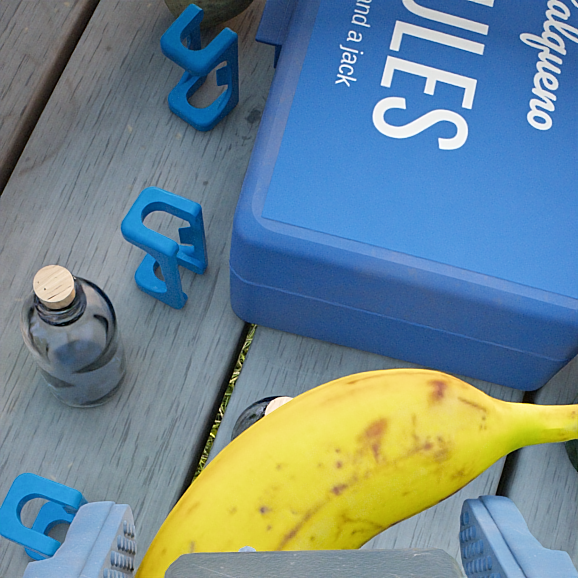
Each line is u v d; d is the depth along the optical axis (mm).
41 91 494
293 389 476
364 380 204
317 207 397
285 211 395
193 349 473
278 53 452
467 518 216
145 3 508
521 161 416
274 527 197
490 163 414
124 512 208
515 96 423
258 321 470
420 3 426
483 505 214
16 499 389
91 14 521
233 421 468
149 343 470
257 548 197
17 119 484
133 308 472
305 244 394
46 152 482
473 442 208
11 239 470
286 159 399
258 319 467
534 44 431
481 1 431
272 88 409
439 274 400
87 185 482
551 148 420
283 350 480
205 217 488
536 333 421
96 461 454
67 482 450
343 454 199
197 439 466
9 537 385
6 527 386
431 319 428
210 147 496
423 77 418
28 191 476
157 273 478
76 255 473
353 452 199
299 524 198
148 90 498
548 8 436
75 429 456
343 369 482
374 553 104
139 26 505
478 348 448
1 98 485
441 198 407
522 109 422
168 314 474
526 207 412
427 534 472
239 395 472
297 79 409
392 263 398
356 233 397
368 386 202
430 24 424
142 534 451
